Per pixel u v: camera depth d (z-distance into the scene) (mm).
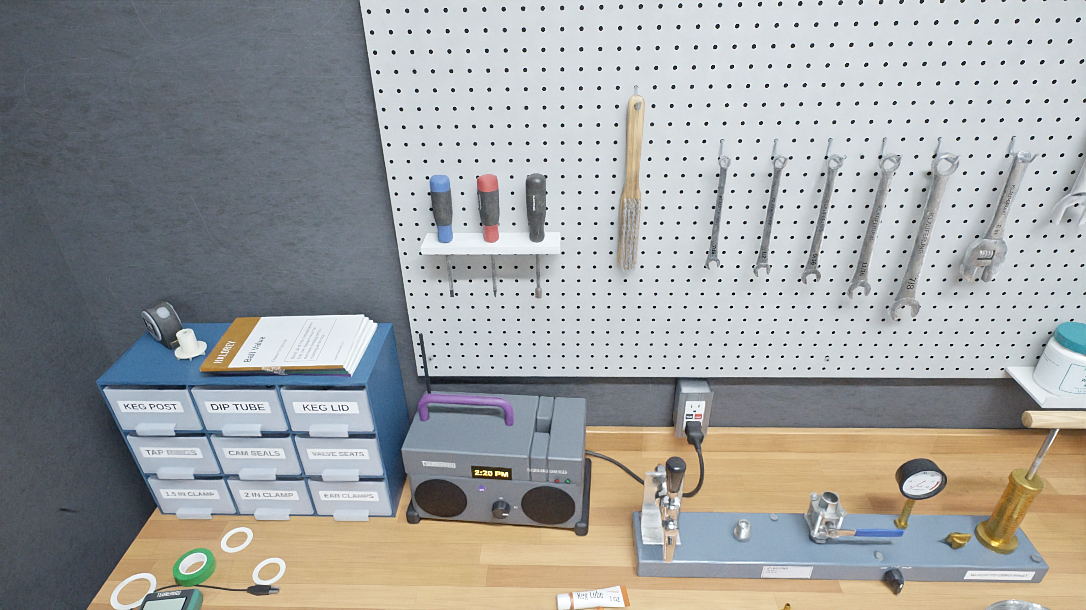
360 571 1024
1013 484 932
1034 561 966
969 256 951
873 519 1041
